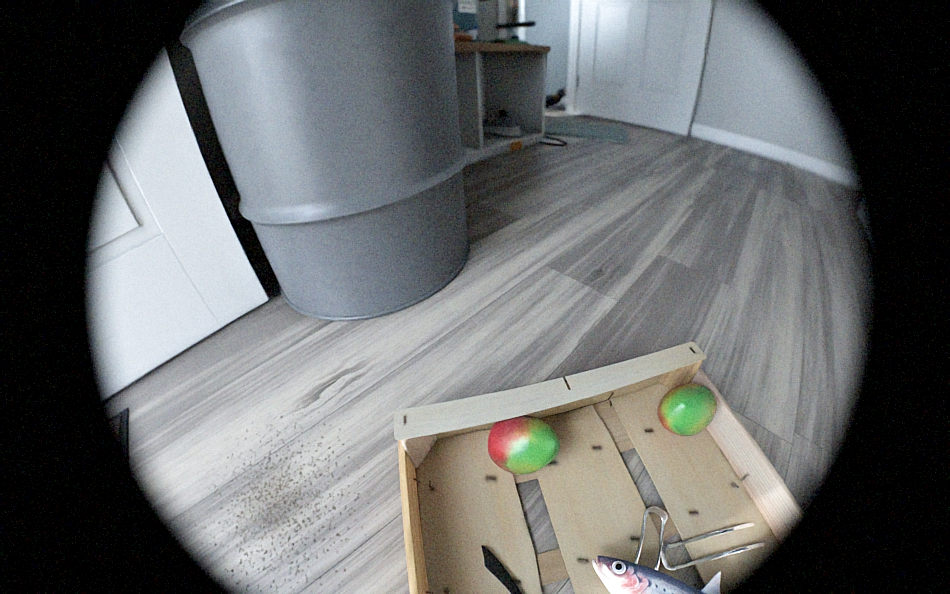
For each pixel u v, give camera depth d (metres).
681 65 1.542
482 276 0.655
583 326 0.532
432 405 0.338
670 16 1.428
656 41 1.567
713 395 0.330
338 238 0.465
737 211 0.887
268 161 0.382
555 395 0.341
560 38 2.275
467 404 0.338
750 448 0.286
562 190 1.006
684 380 0.391
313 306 0.558
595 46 1.867
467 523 0.299
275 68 0.308
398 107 0.401
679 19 1.402
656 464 0.332
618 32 1.701
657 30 1.526
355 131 0.385
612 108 2.015
